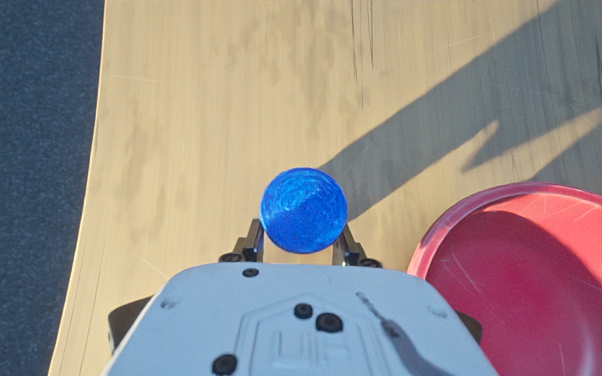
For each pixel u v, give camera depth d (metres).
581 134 0.278
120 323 0.115
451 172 0.260
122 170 0.233
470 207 0.196
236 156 0.244
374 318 0.091
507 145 0.270
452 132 0.268
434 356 0.081
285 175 0.167
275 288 0.101
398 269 0.238
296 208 0.163
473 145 0.267
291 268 0.113
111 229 0.223
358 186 0.249
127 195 0.229
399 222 0.246
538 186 0.203
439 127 0.267
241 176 0.241
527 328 0.234
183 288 0.101
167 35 0.259
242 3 0.273
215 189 0.236
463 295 0.234
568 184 0.267
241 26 0.268
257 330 0.085
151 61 0.253
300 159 0.249
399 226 0.245
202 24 0.265
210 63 0.258
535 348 0.231
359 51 0.275
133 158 0.235
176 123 0.244
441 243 0.194
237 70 0.259
